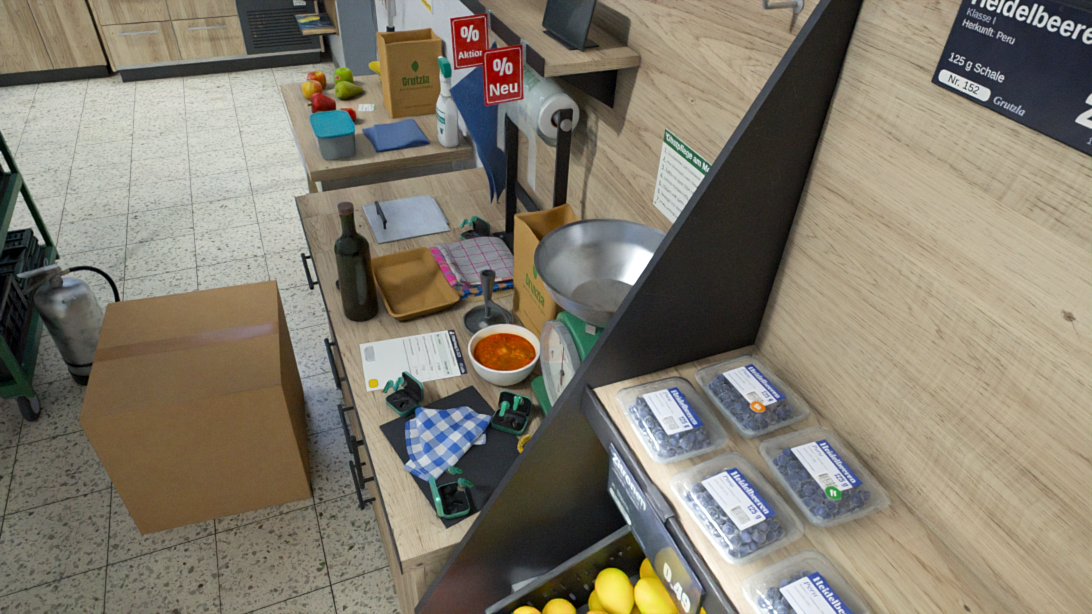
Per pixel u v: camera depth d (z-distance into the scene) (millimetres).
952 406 749
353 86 2600
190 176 3873
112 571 2058
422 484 1251
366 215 1941
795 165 857
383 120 2476
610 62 1214
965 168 676
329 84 2708
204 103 4625
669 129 1196
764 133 805
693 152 1139
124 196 3682
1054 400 644
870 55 750
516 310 1631
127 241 3364
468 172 2163
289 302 3056
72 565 2068
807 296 922
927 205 724
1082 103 566
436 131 2424
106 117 4404
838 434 920
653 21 1171
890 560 778
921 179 724
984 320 692
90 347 2526
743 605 730
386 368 1479
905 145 733
